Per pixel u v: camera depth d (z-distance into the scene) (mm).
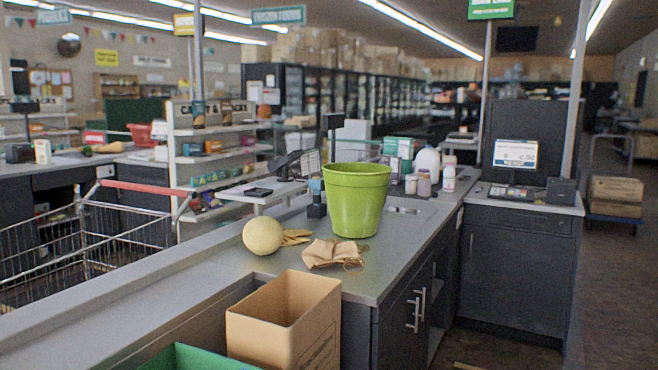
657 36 11370
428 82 19475
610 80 19309
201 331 1286
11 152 3474
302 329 1127
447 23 11251
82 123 8597
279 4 9121
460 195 2600
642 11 9279
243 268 1515
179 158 3551
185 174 3722
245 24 11943
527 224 2484
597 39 13973
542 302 2521
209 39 15599
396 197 2579
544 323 2535
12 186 3151
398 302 1530
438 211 2286
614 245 4423
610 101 17166
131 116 7228
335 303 1305
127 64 12991
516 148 2755
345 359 1393
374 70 13866
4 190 3106
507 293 2598
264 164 4459
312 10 9738
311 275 1379
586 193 5583
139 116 7369
